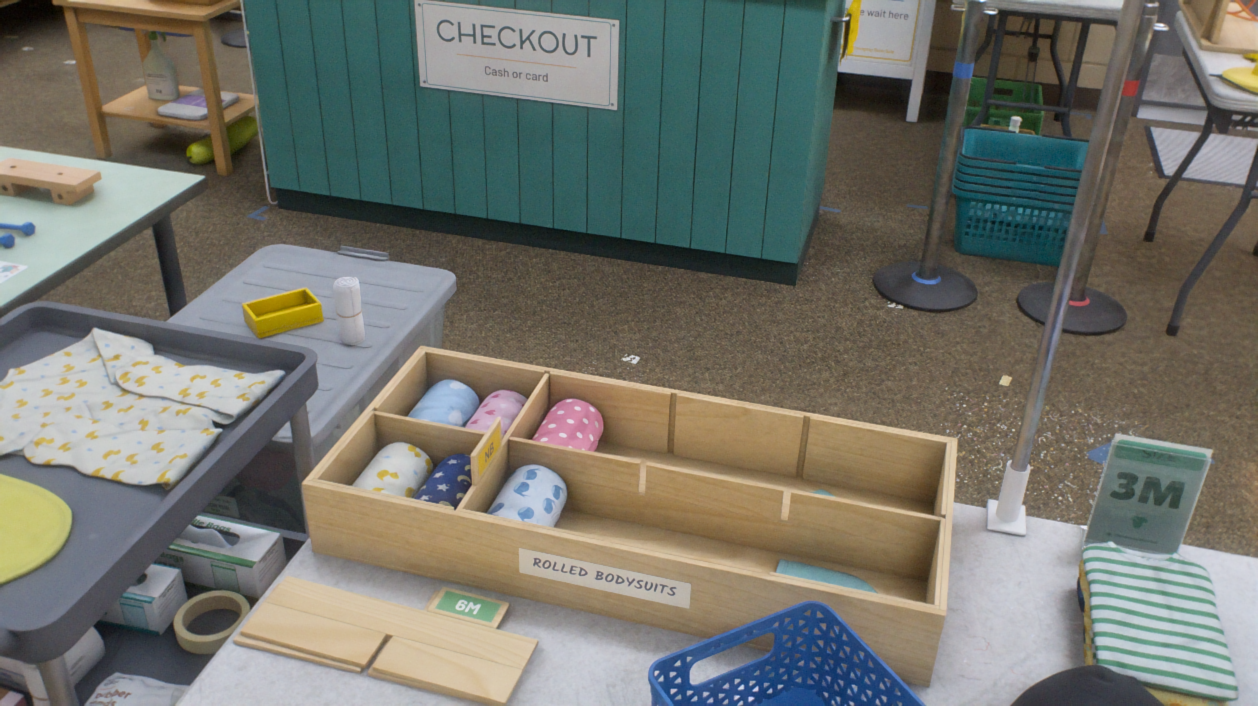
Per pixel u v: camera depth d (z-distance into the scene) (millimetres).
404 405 1497
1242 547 2544
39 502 1293
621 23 3251
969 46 3148
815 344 3245
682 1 3175
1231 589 1330
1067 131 3934
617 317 3344
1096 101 5003
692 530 1371
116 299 3348
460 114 3526
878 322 3364
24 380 1500
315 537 1324
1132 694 1034
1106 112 1150
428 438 1411
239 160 4272
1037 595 1311
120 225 2066
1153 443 1296
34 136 4417
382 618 1233
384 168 3693
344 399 1802
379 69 3525
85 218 2087
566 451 1363
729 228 3474
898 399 3015
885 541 1304
